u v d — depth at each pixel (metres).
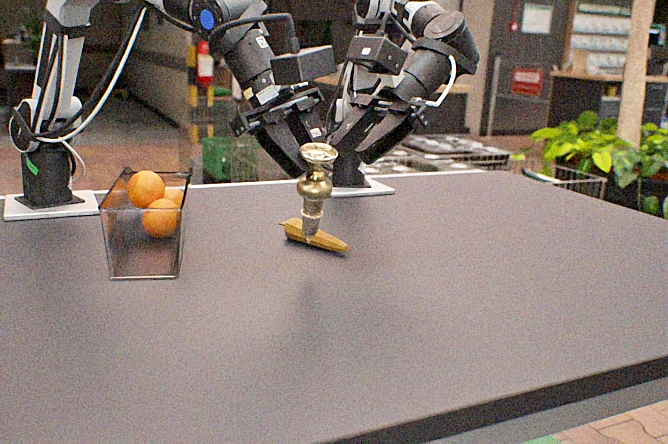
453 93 3.760
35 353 0.599
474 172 1.570
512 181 1.486
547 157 2.988
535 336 0.686
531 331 0.698
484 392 0.570
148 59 8.969
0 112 8.403
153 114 8.928
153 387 0.552
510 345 0.662
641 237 1.079
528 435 0.611
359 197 1.262
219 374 0.578
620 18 8.722
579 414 0.637
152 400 0.532
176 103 7.539
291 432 0.498
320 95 0.842
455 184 1.423
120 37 11.399
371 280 0.825
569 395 0.606
